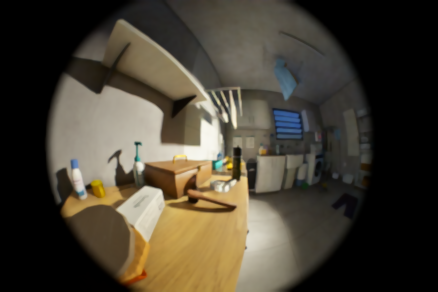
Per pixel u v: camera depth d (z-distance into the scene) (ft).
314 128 3.884
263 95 6.920
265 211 3.220
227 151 7.886
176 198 0.825
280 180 4.737
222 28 1.174
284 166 4.727
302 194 2.848
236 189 1.143
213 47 2.891
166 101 1.651
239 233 0.342
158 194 0.574
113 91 0.434
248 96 7.425
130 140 0.950
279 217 2.192
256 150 7.096
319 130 3.674
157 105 1.432
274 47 1.393
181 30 0.908
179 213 0.581
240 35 1.511
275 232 1.333
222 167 2.621
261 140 6.986
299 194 3.106
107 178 0.441
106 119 0.461
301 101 5.118
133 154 1.001
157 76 0.929
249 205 4.292
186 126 2.457
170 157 1.861
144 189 0.565
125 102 0.744
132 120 0.955
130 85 0.718
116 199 0.340
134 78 0.719
